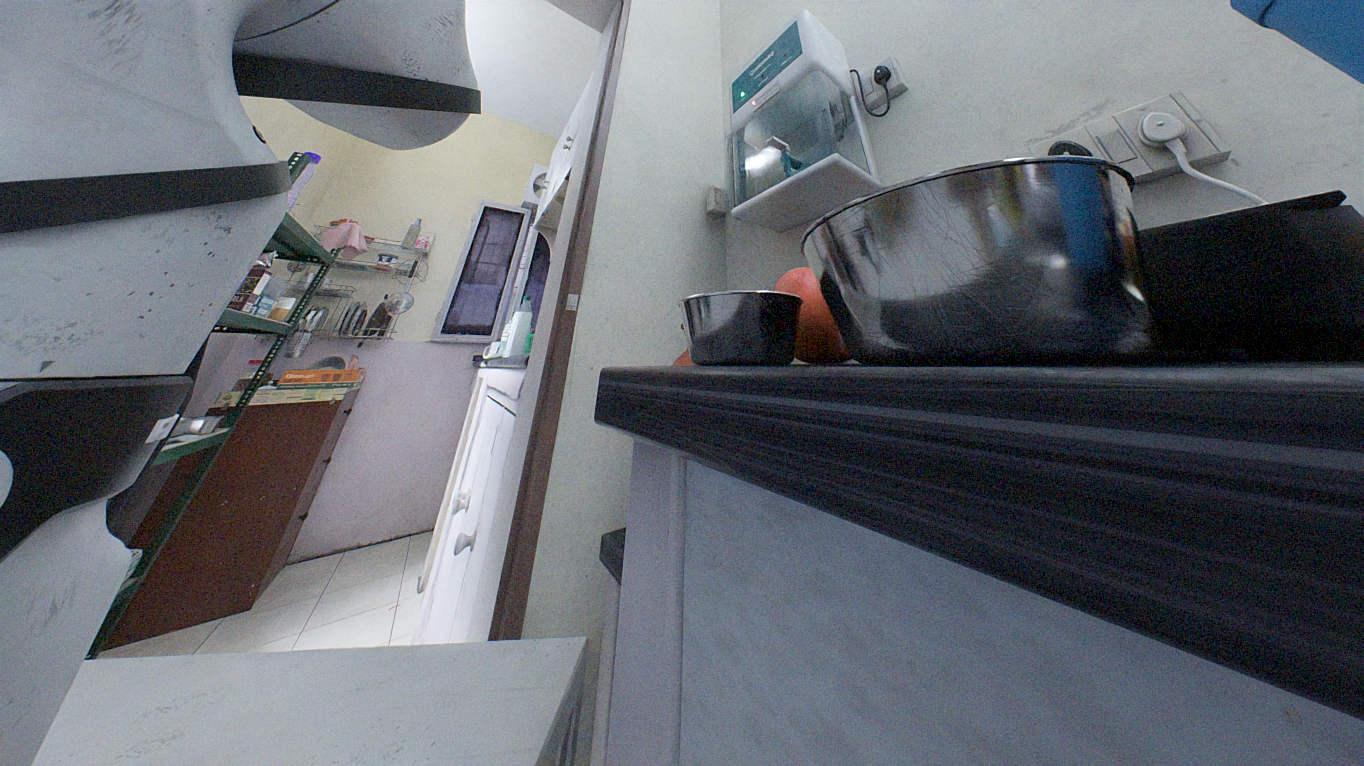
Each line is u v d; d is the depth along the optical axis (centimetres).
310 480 163.1
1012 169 10.5
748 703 10.6
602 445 69.2
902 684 7.8
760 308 19.0
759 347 18.5
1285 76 36.9
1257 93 38.1
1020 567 5.2
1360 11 8.3
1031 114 54.6
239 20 14.4
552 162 235.3
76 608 11.1
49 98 10.2
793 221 85.1
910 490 6.5
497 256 273.6
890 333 12.0
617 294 82.9
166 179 11.8
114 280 10.8
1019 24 59.5
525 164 319.3
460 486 125.5
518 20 230.0
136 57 11.5
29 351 9.5
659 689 13.3
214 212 13.0
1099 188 10.4
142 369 11.6
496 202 287.8
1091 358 9.5
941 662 7.4
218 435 130.7
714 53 154.9
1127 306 9.6
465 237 267.2
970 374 6.4
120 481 11.3
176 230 12.1
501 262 273.6
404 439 208.7
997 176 10.6
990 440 5.8
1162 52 44.8
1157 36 45.5
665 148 112.1
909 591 8.1
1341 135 33.5
